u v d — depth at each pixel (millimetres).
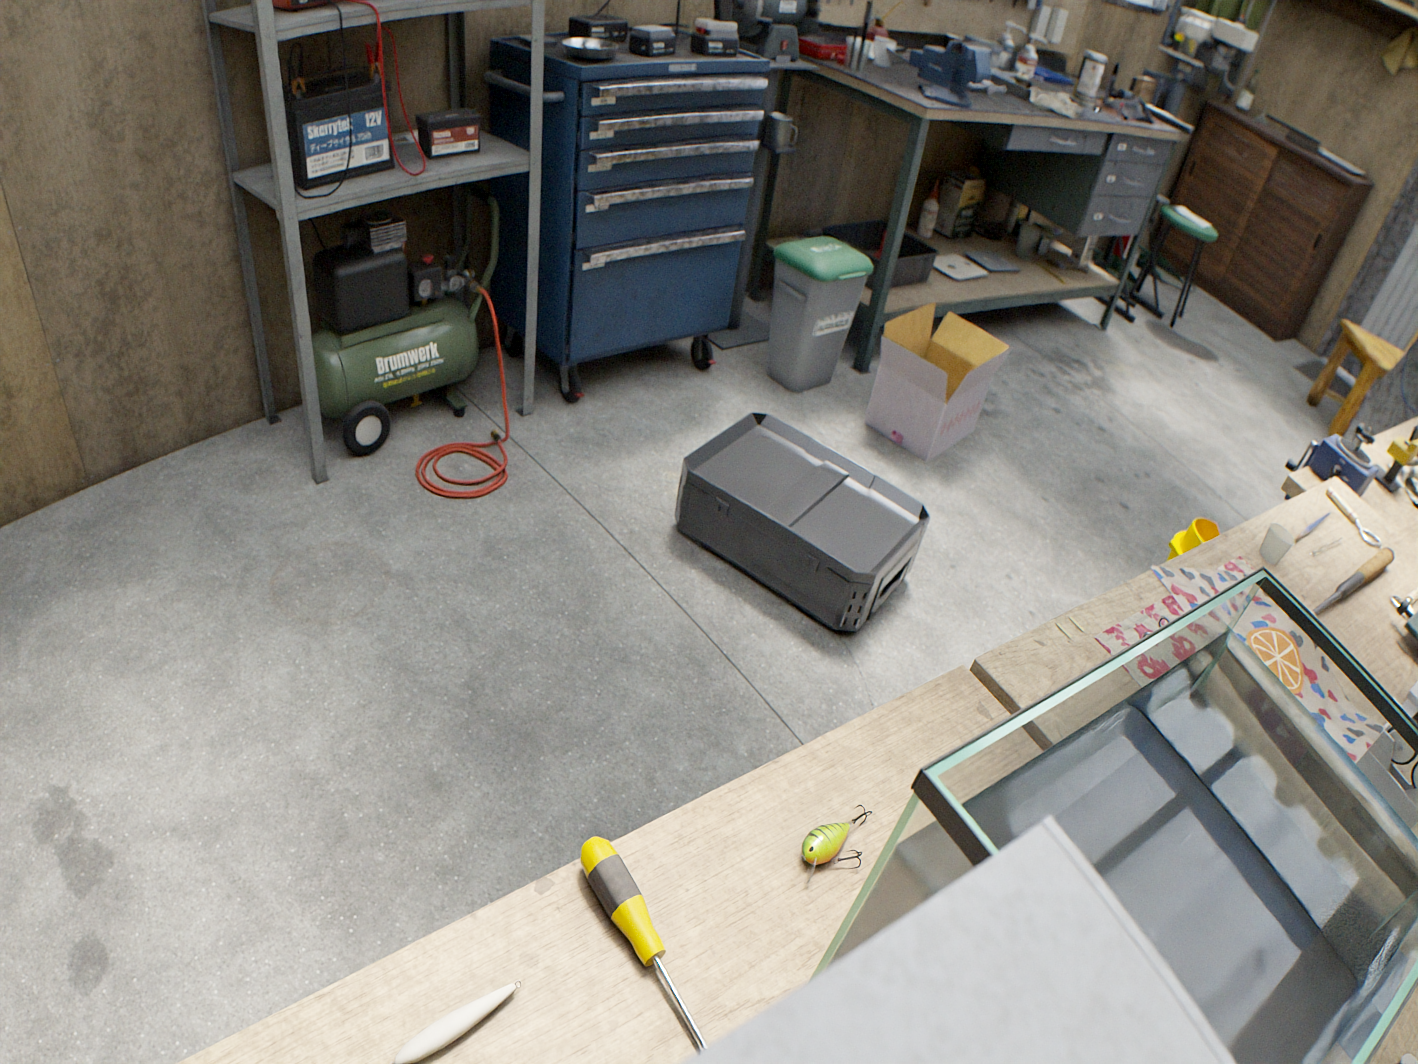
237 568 2185
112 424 2343
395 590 2090
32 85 1588
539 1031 645
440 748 1841
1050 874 233
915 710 763
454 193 2209
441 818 1756
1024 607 1962
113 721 1965
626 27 1825
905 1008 218
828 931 662
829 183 2587
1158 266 3287
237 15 1542
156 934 1687
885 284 2282
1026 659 789
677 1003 634
